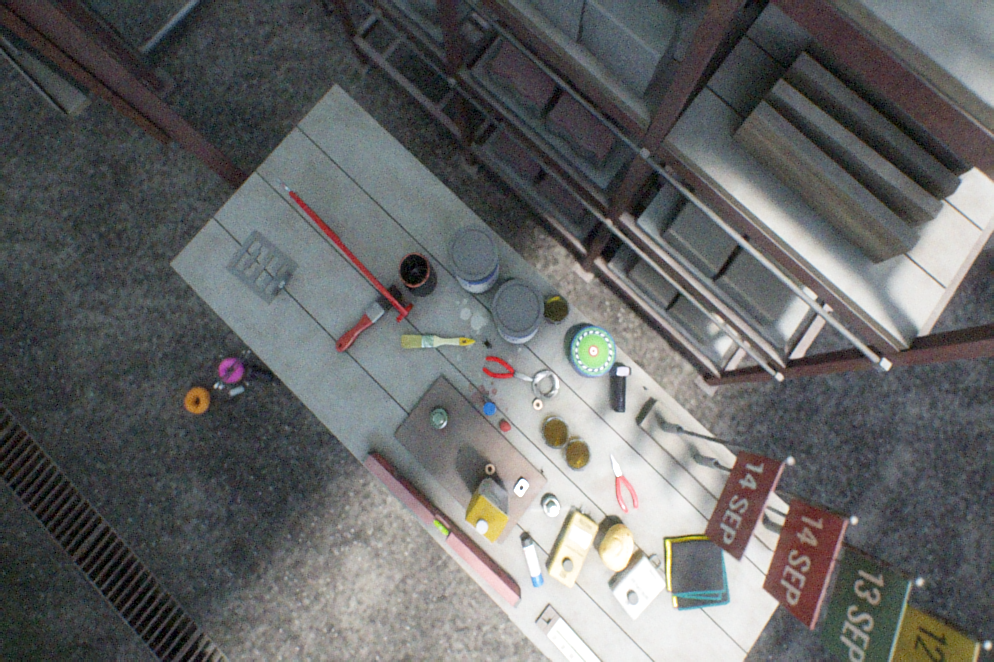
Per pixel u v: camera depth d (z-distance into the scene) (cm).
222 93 197.0
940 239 90.9
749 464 57.5
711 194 95.5
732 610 90.5
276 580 169.0
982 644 48.2
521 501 91.7
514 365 96.8
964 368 185.2
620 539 86.4
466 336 97.6
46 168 190.7
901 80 55.1
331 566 170.0
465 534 91.7
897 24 52.1
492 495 75.8
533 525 92.2
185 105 195.9
